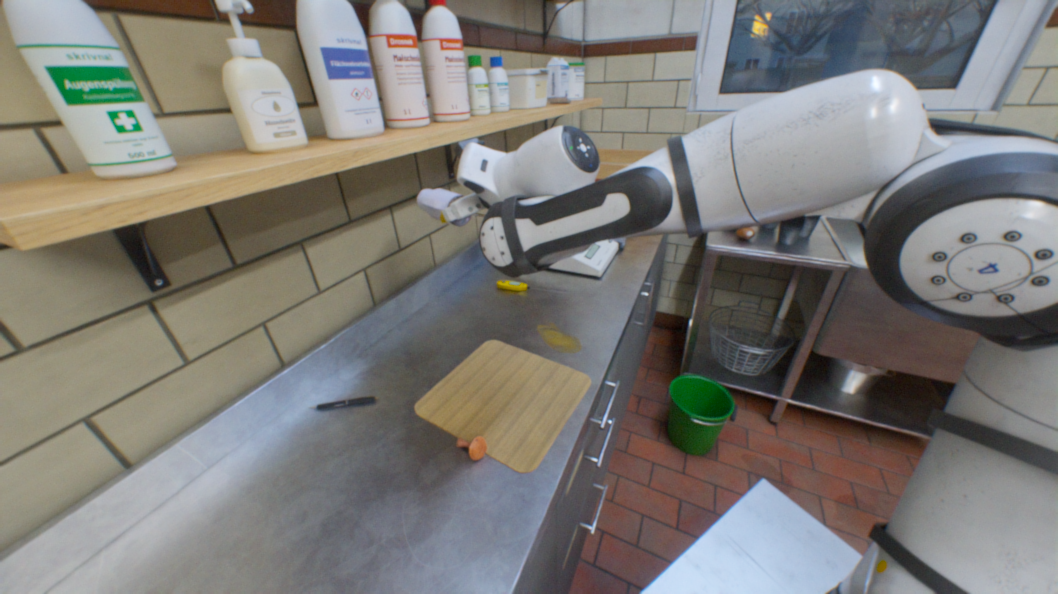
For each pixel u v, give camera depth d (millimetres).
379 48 692
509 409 719
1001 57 1339
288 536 532
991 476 273
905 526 321
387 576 484
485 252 474
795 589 593
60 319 465
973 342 1234
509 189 539
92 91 363
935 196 209
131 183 383
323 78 584
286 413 734
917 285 223
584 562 1267
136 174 403
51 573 483
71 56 347
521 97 1141
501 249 450
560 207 393
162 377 575
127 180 397
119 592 479
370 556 505
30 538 466
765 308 2074
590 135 2057
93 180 404
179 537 536
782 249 1429
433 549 510
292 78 659
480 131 834
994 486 272
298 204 710
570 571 1055
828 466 1540
